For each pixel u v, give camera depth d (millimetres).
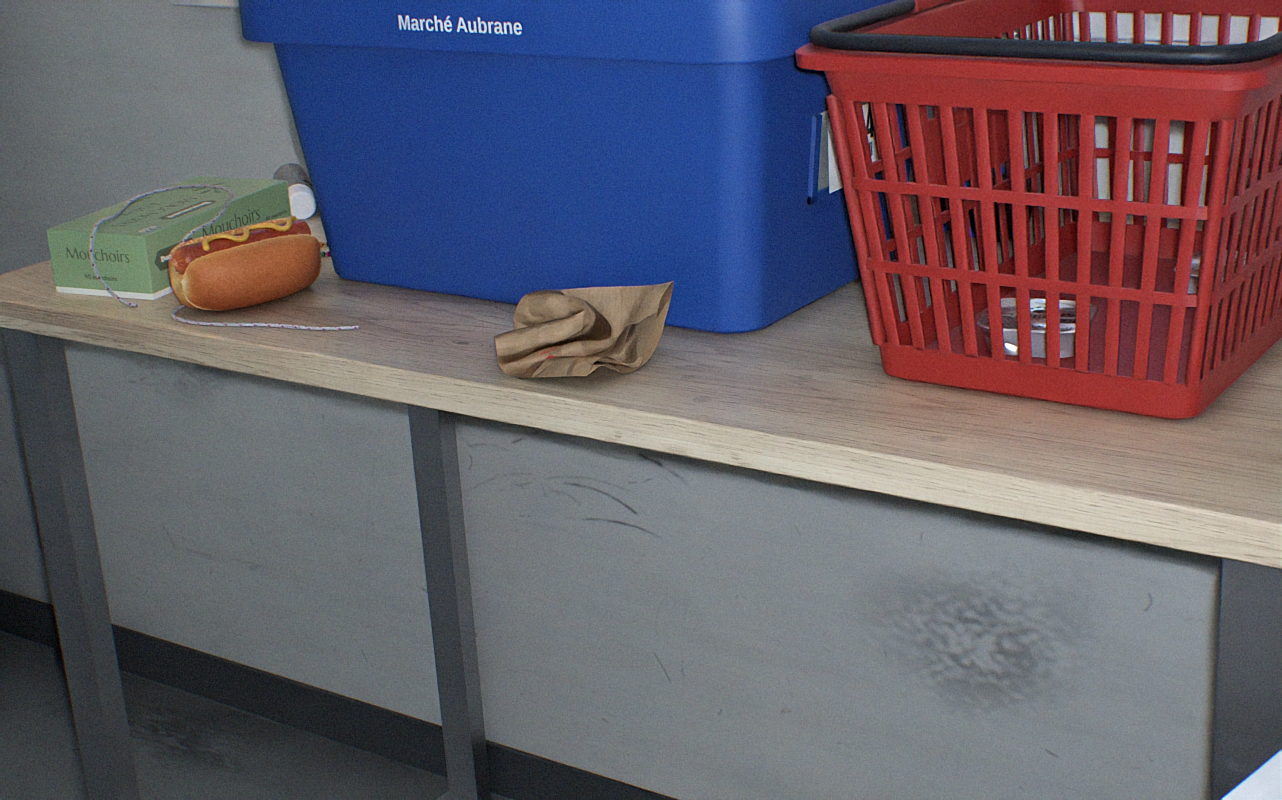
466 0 1487
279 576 2689
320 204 1709
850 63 1262
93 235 1707
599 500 2290
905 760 2145
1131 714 1956
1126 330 1444
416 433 2341
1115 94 1180
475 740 2469
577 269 1562
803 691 2199
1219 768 1206
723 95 1409
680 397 1368
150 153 2564
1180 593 1880
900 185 1300
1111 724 1973
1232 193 1189
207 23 2422
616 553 2301
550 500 2337
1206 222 1187
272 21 1616
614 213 1515
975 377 1333
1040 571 1965
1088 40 1634
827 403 1337
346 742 2707
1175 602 1886
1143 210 1205
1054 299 1270
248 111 2429
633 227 1510
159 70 2502
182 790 2615
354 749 2696
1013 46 1195
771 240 1482
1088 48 1167
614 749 2409
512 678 2477
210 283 1622
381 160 1640
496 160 1564
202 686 2865
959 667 2062
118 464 2826
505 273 1611
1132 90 1172
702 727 2309
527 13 1457
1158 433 1243
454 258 1638
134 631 2929
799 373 1404
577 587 2357
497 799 2543
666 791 2379
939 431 1270
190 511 2761
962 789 2111
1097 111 1194
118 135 2591
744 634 2224
